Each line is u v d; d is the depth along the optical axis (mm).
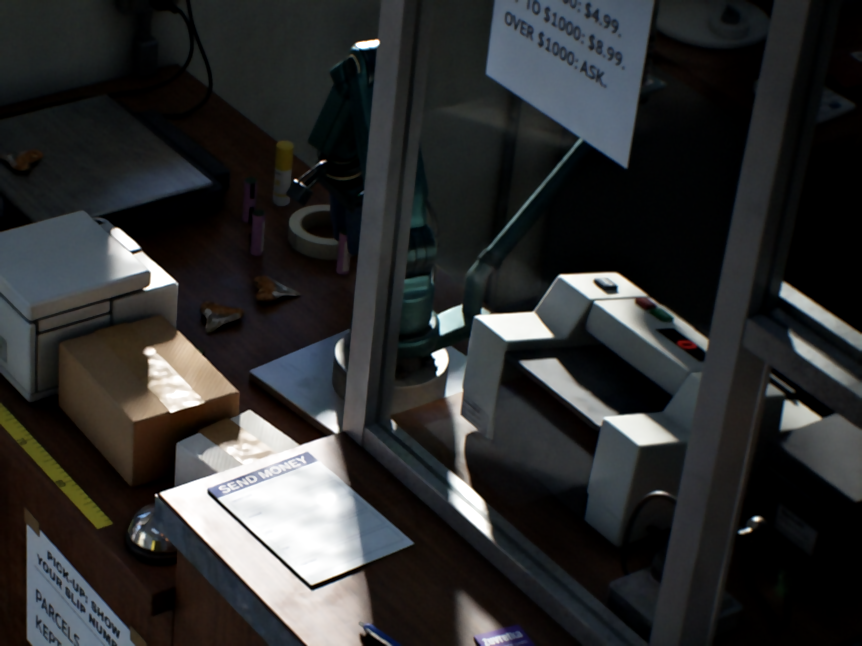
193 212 3428
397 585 2539
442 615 2501
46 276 3007
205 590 2687
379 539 2599
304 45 3986
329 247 3359
